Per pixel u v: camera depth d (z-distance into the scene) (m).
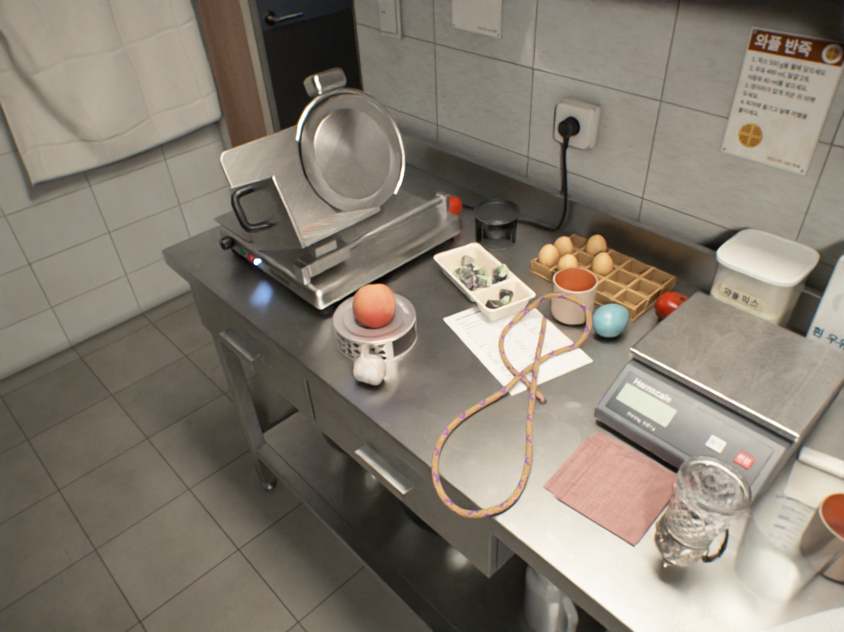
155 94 2.333
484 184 1.589
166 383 2.427
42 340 2.529
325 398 1.183
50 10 1.999
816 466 0.924
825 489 0.900
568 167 1.425
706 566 0.822
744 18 1.029
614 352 1.142
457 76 1.542
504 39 1.391
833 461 0.919
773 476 0.877
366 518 1.694
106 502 2.016
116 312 2.694
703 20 1.076
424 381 1.107
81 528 1.946
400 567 1.581
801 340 0.998
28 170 2.127
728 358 0.975
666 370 0.967
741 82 1.075
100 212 2.468
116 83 2.205
